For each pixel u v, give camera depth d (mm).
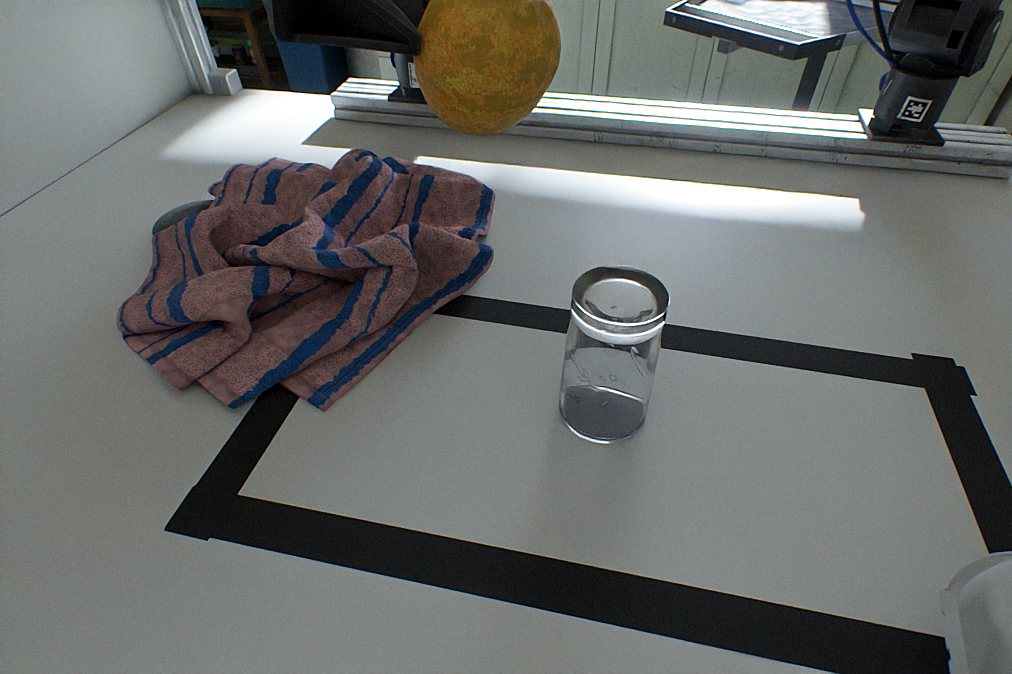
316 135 707
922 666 279
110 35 672
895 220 558
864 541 325
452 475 359
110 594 308
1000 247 524
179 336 436
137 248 539
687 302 474
